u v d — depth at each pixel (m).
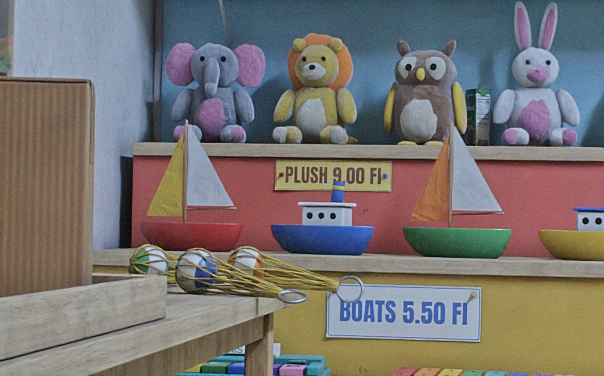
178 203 2.621
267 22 2.980
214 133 2.836
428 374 2.299
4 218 1.221
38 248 1.223
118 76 2.778
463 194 2.526
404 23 2.934
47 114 1.225
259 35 2.982
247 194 2.741
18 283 1.221
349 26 2.952
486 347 2.417
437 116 2.757
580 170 2.641
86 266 1.240
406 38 2.933
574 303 2.394
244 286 1.762
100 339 1.125
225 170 2.749
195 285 1.763
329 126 2.769
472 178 2.525
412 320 2.435
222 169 2.750
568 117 2.732
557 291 2.399
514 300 2.410
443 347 2.428
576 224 2.494
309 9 2.966
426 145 2.747
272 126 2.975
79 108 1.227
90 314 1.126
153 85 3.025
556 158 2.638
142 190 2.775
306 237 2.554
